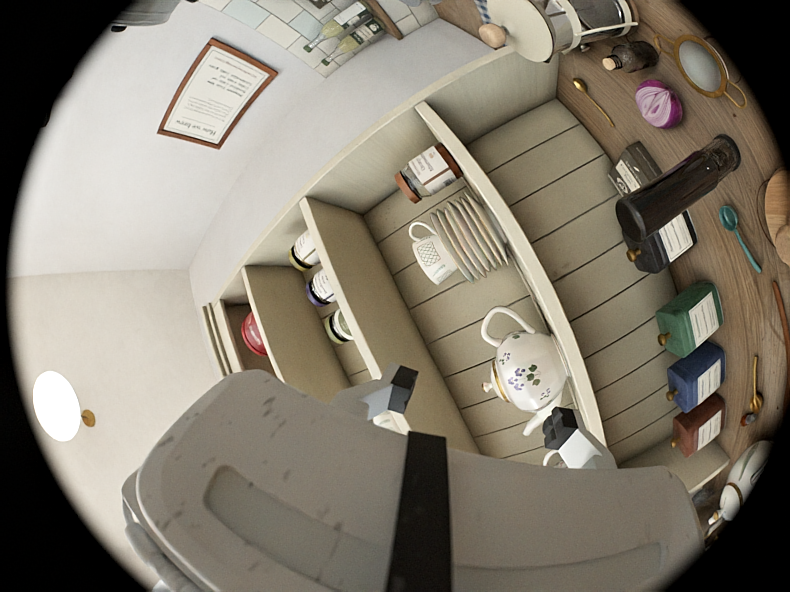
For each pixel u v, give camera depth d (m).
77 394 0.315
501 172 0.485
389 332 0.474
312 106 0.737
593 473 0.053
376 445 0.063
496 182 0.492
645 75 0.127
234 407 0.060
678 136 0.146
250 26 0.334
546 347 0.321
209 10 0.187
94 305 0.587
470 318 0.535
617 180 0.344
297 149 0.766
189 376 1.042
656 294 0.349
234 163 0.872
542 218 0.457
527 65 0.293
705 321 0.192
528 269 0.293
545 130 0.429
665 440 0.303
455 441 0.465
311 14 0.399
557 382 0.302
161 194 0.708
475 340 0.532
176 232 0.975
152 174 0.587
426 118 0.335
